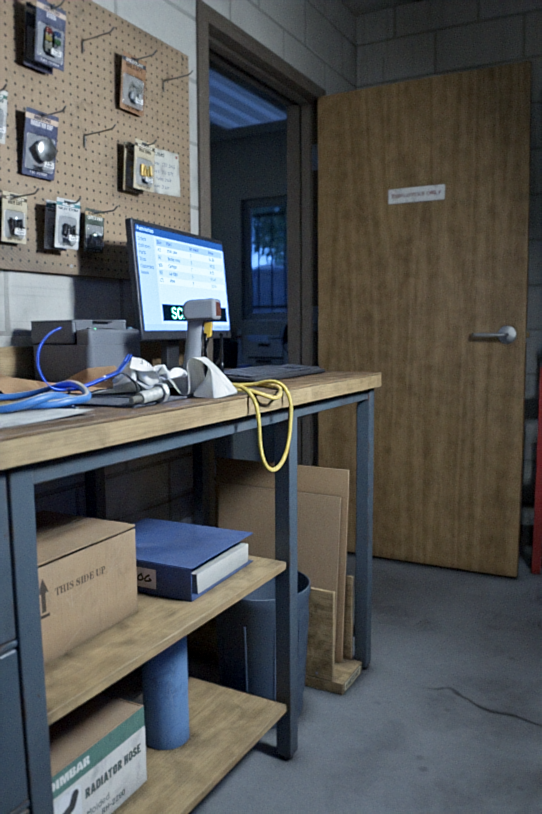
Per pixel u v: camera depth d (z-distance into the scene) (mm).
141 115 1899
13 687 853
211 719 1517
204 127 2229
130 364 1422
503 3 3003
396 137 2806
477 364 2744
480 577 2793
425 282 2812
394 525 2986
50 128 1599
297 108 3059
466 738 1677
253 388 1431
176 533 1531
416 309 2842
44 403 1012
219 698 1606
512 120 2581
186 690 1425
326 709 1822
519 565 2927
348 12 3264
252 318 5686
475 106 2641
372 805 1438
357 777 1534
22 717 872
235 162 5562
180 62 2077
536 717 1761
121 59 1844
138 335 1613
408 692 1903
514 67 2556
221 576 1428
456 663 2067
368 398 1935
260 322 5602
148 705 1400
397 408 2926
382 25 3280
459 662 2073
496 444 2739
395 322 2891
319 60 3000
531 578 2770
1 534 829
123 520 1990
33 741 883
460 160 2692
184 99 2105
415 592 2643
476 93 2634
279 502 1531
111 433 963
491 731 1704
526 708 1806
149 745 1412
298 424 3222
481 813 1405
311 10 2907
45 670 1040
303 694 1901
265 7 2564
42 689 894
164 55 2006
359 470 1971
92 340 1492
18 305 1615
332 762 1591
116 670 1042
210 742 1429
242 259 5650
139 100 1849
